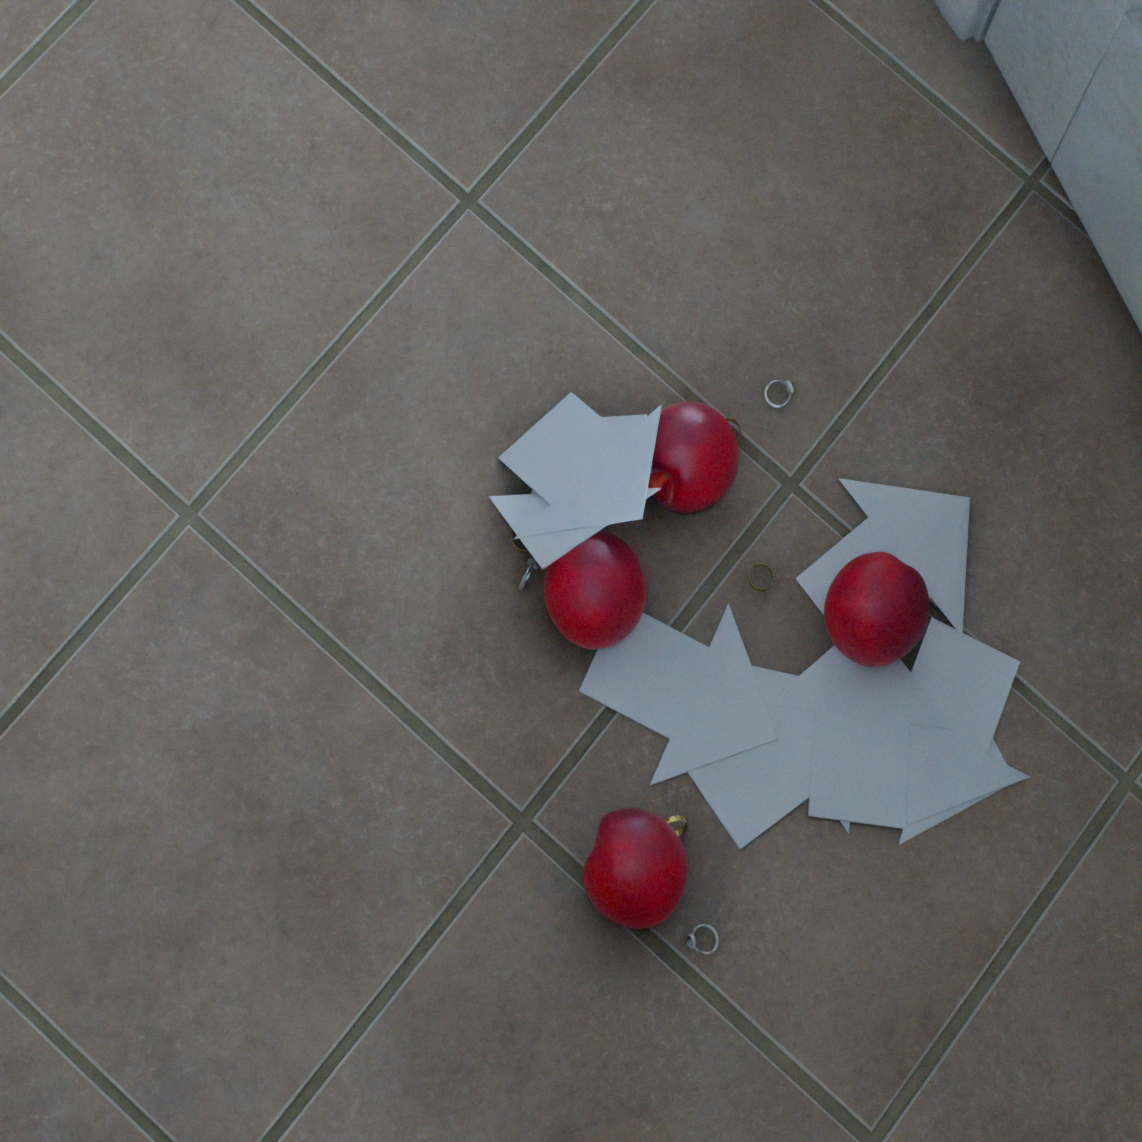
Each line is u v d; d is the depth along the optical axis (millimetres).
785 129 2214
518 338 2128
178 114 2154
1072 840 2050
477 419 2102
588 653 2052
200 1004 1935
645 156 2191
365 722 2015
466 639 2044
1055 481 2143
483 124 2183
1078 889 2039
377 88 2182
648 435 2048
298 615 2037
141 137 2144
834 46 2244
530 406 2111
